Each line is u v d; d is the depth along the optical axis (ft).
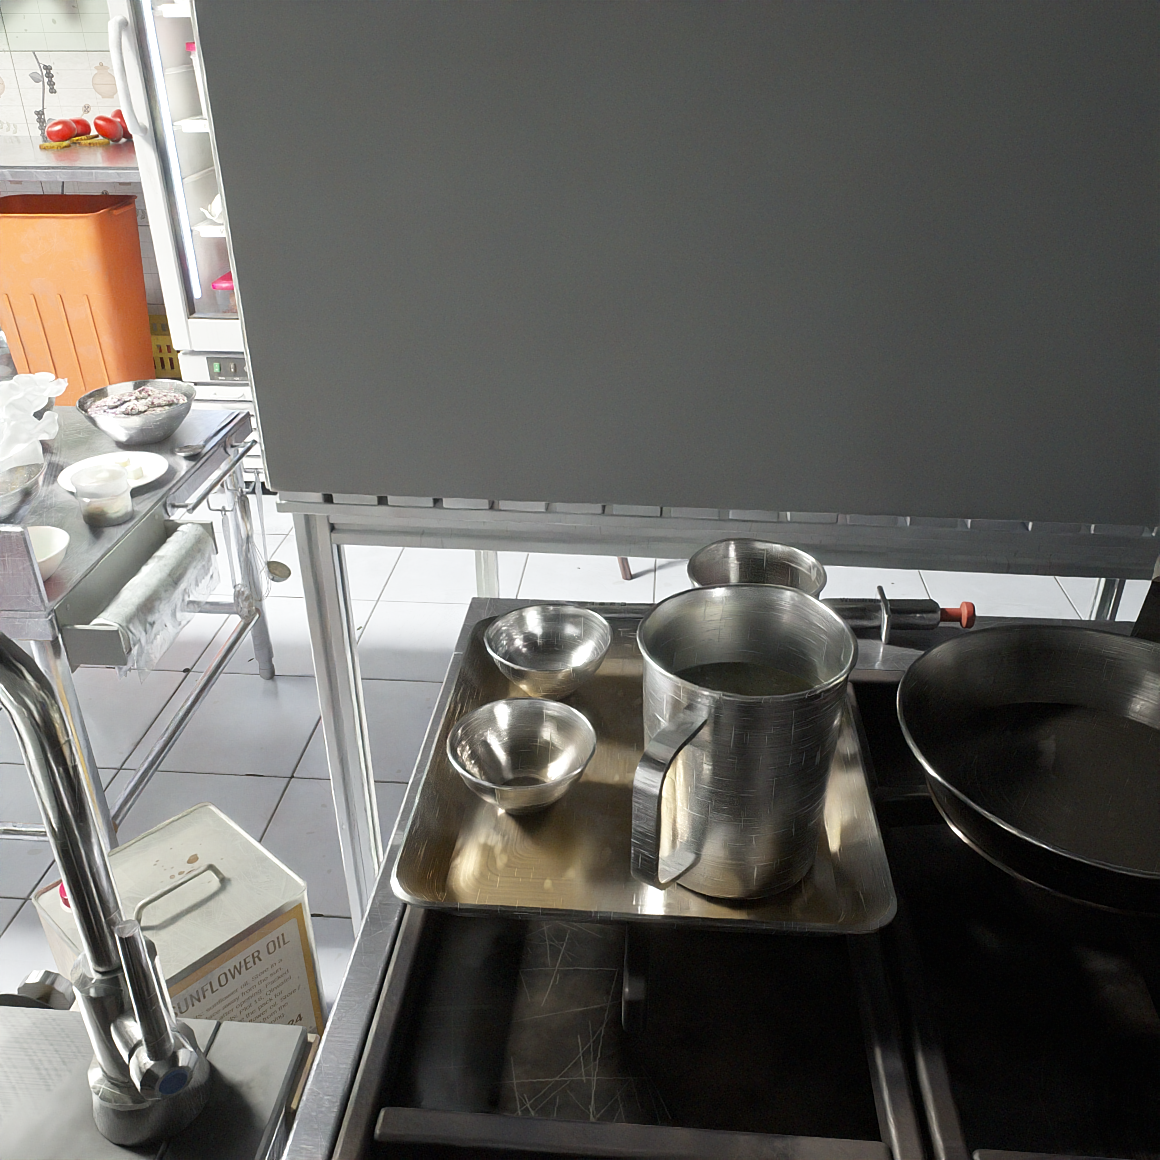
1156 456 2.872
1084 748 2.042
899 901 1.812
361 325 2.920
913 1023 1.601
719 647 1.807
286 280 2.881
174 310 9.339
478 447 3.059
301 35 2.585
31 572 4.475
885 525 3.075
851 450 2.951
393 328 2.915
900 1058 1.548
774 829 1.619
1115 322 2.716
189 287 9.339
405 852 1.708
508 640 2.231
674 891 1.722
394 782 6.577
